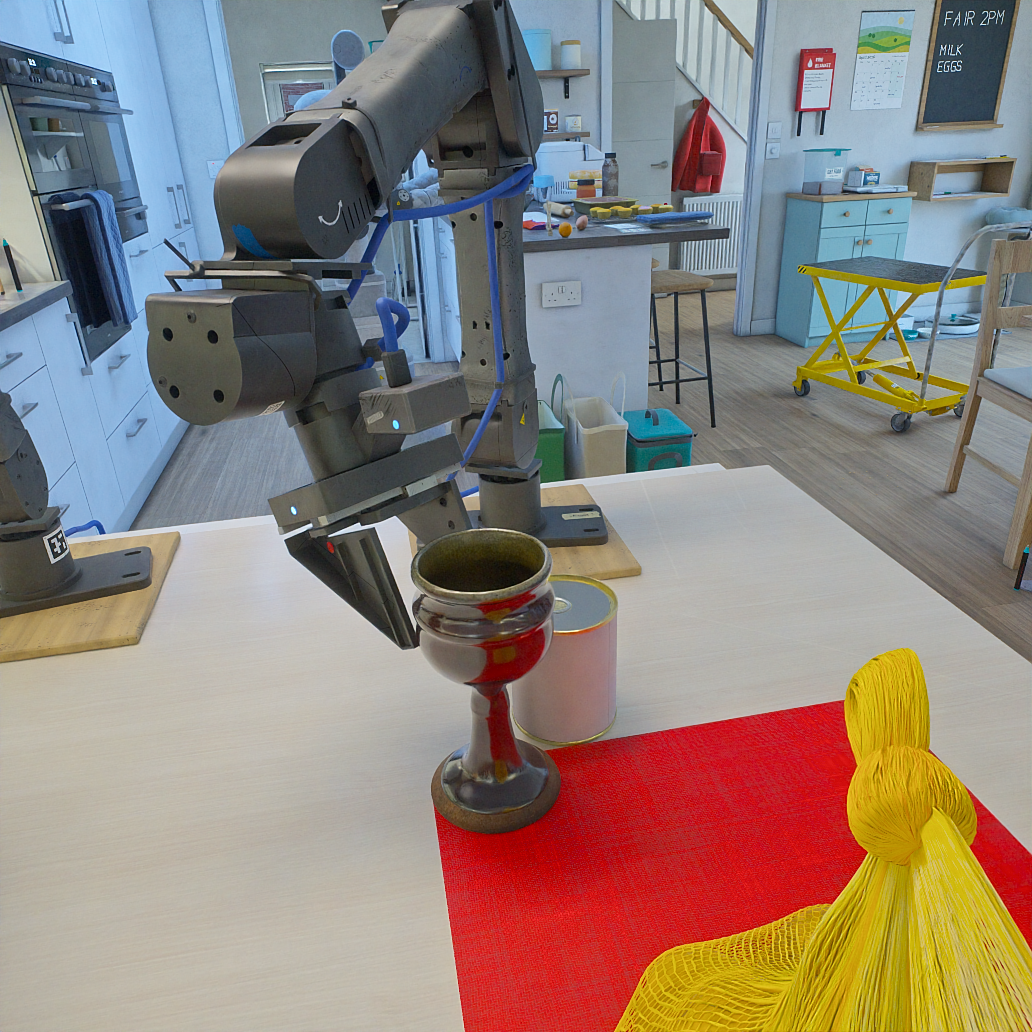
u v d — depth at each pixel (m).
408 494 0.472
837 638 0.644
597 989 0.388
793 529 0.820
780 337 5.223
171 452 3.683
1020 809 0.479
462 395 0.427
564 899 0.434
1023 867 0.440
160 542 0.831
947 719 0.553
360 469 0.449
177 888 0.453
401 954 0.410
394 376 0.417
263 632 0.687
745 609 0.688
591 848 0.464
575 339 3.051
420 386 0.408
